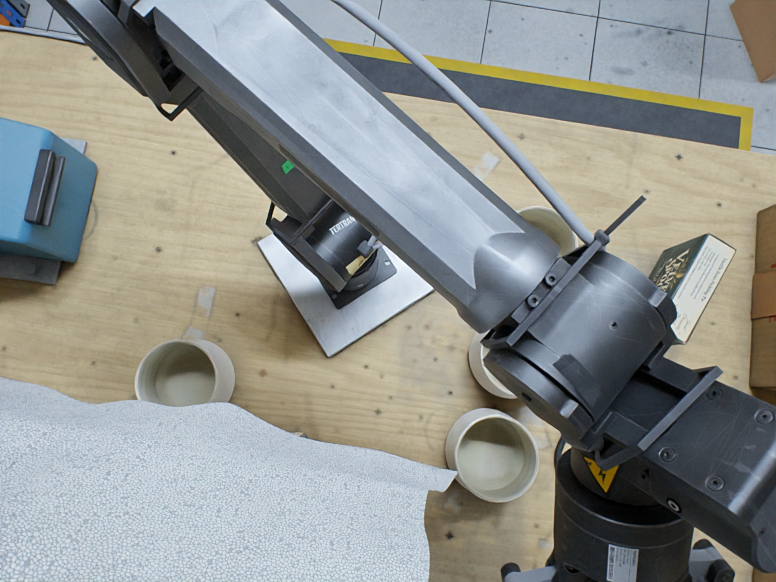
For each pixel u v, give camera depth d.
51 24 1.671
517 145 0.692
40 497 0.169
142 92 0.327
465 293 0.264
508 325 0.272
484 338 0.306
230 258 0.673
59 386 0.653
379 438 0.644
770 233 0.648
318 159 0.262
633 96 1.629
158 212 0.682
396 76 1.639
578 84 1.636
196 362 0.647
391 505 0.219
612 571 0.321
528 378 0.254
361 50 1.653
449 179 0.263
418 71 1.641
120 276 0.671
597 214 0.680
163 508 0.180
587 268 0.263
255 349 0.658
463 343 0.658
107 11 0.264
